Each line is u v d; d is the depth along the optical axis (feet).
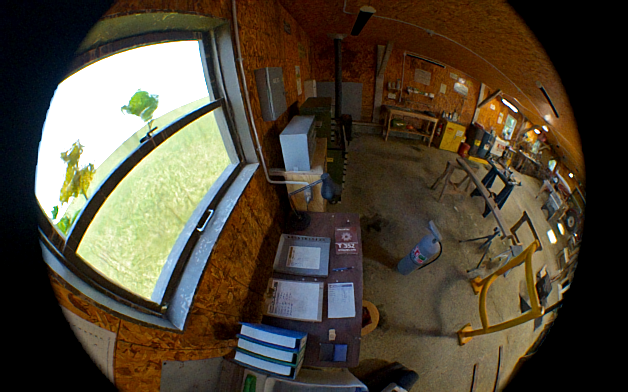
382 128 12.975
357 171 9.296
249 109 2.414
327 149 5.218
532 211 4.222
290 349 1.247
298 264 3.033
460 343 1.935
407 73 9.092
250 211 2.897
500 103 6.435
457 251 4.782
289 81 4.575
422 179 8.461
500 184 7.456
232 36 1.406
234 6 1.004
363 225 6.508
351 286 2.623
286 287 2.561
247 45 1.855
